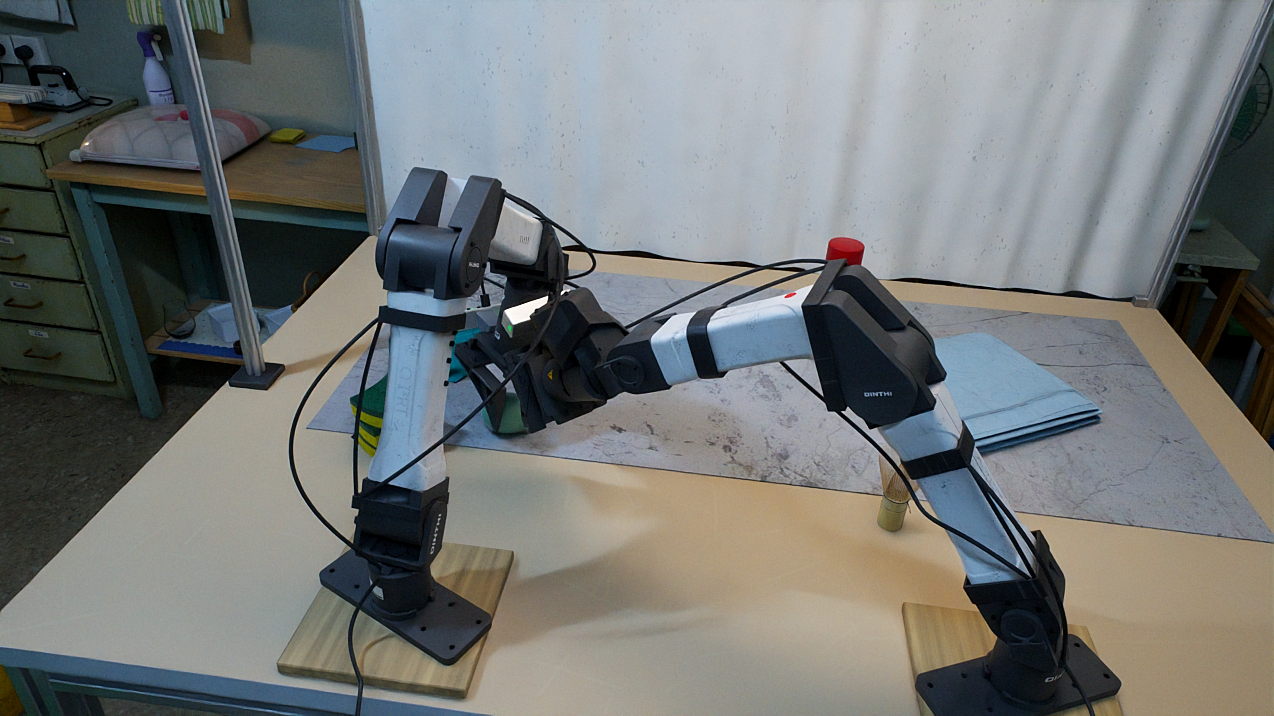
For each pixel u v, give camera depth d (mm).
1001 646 846
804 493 1144
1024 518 1119
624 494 1129
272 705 916
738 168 1645
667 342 850
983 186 1595
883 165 1594
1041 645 789
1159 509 1141
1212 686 909
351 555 986
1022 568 782
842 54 1508
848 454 1215
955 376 1346
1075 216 1597
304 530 1052
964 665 887
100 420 2668
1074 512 1129
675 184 1671
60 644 900
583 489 1134
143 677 892
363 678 863
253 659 891
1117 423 1305
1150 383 1405
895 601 990
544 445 1207
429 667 873
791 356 798
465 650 887
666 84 1582
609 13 1530
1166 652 944
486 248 873
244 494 1103
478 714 848
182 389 2823
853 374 754
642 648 920
